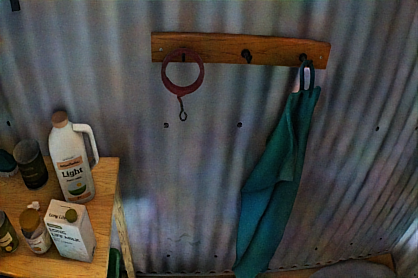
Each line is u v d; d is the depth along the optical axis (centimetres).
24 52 84.0
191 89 83.7
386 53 82.5
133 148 106.3
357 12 75.3
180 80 89.7
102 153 109.2
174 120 99.2
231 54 82.1
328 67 87.1
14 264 81.0
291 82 90.4
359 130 102.7
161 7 77.6
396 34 77.8
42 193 97.1
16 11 76.0
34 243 79.7
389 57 83.3
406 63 83.3
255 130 101.6
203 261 156.3
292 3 75.4
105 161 105.8
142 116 99.8
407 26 74.1
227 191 122.8
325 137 104.9
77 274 80.8
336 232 145.2
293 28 79.1
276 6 75.4
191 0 76.3
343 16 76.0
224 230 139.0
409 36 77.8
